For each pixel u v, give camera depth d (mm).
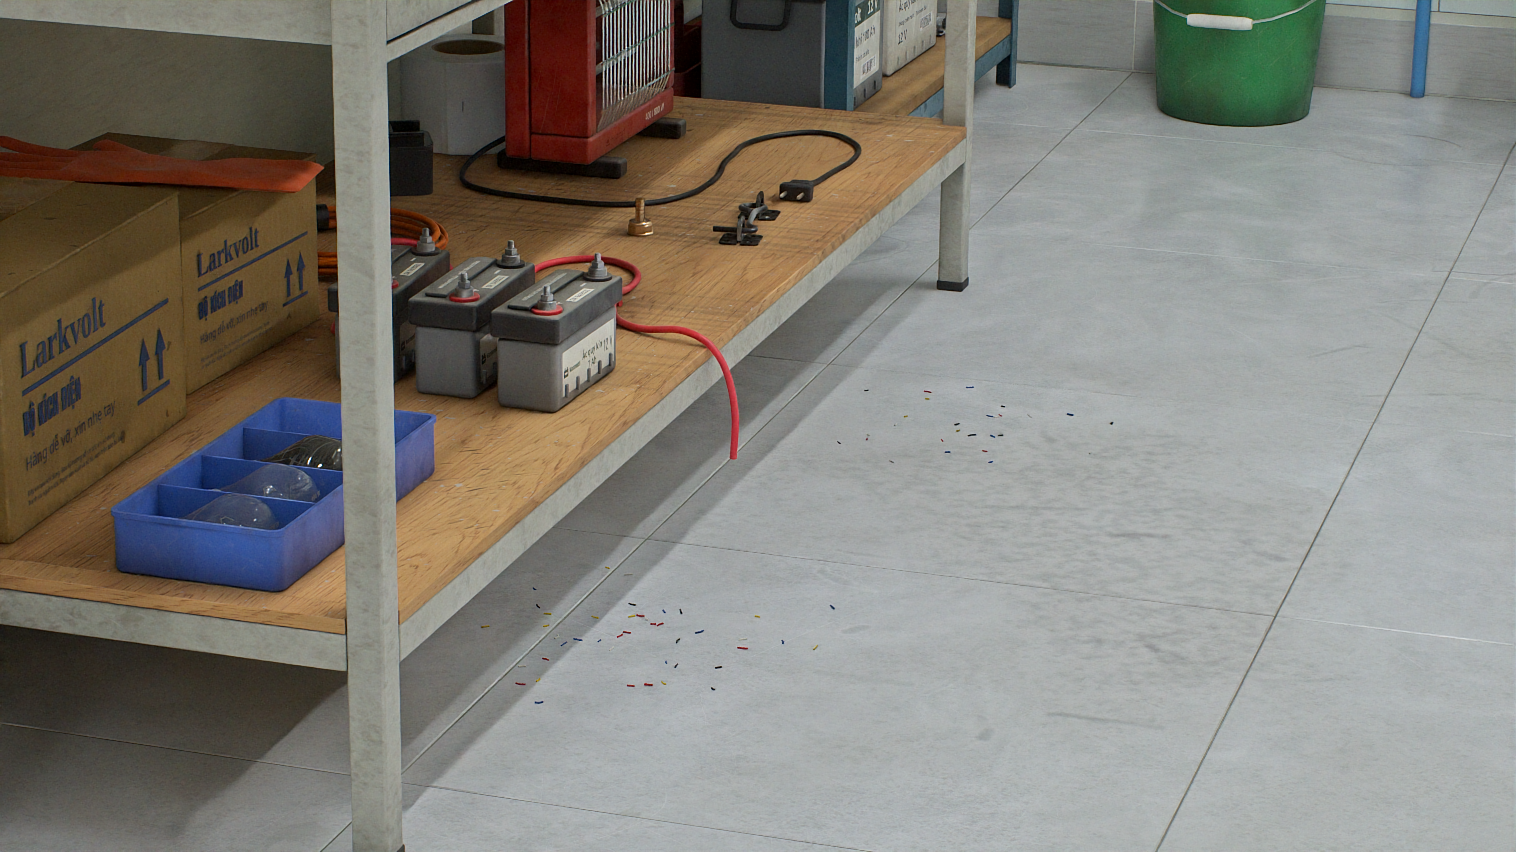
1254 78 4971
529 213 3702
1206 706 2970
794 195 3761
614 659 3053
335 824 2721
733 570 3266
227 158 3246
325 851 2674
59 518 2783
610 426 3024
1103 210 4544
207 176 3135
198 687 2980
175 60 3622
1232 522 3410
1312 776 2834
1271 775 2835
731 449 3265
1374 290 4200
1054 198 4599
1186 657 3075
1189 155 4834
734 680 3011
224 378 3139
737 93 4488
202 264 3086
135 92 3545
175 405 3006
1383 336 4018
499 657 3053
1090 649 3090
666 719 2928
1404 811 2772
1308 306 4131
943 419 3705
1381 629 3148
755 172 3884
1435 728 2931
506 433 3002
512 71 3813
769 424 3681
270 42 3833
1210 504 3459
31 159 3195
